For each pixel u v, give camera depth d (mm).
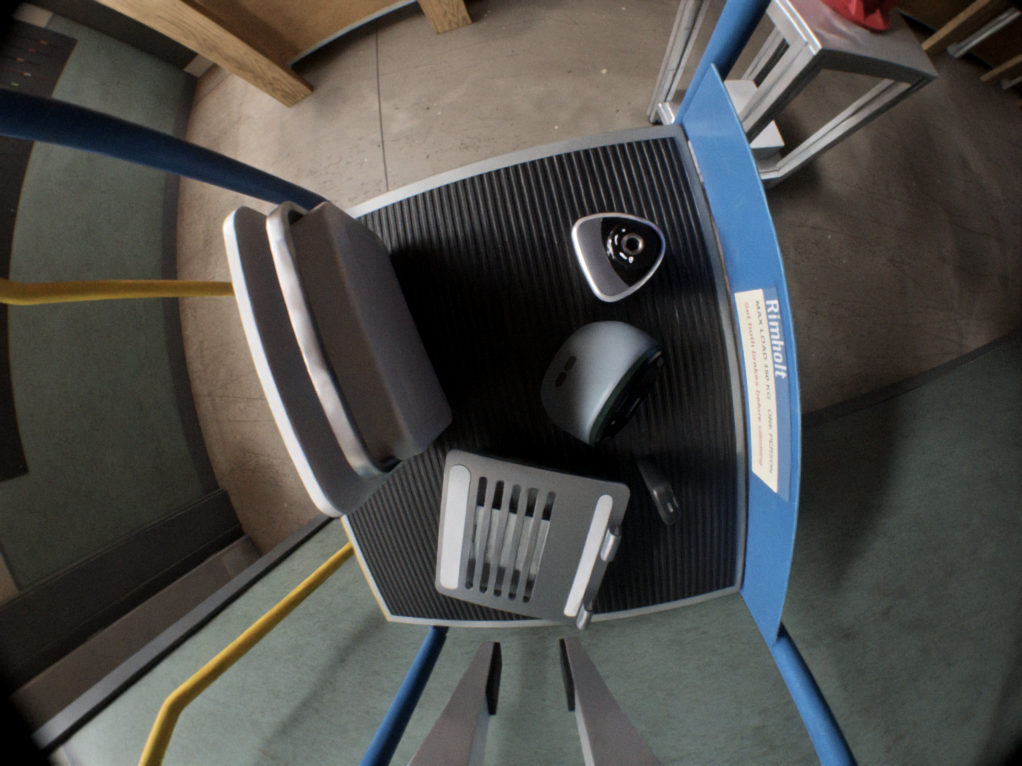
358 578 643
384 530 347
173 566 868
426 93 1005
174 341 1226
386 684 353
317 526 893
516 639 440
